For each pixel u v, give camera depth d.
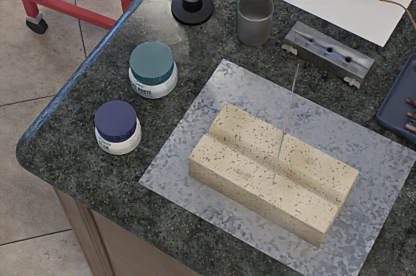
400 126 1.180
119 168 1.155
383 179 1.137
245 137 1.102
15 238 2.069
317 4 1.302
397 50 1.254
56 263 2.032
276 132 1.106
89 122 1.196
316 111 1.196
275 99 1.208
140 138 1.171
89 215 1.374
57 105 1.213
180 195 1.129
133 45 1.267
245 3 1.239
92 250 1.588
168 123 1.193
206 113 1.197
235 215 1.112
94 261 1.678
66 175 1.161
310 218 1.039
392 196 1.123
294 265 1.073
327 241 1.090
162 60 1.180
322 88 1.220
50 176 1.167
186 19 1.278
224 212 1.114
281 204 1.050
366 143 1.167
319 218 1.039
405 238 1.094
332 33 1.273
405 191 1.130
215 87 1.221
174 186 1.136
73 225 1.499
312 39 1.236
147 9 1.303
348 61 1.227
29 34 2.404
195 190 1.132
